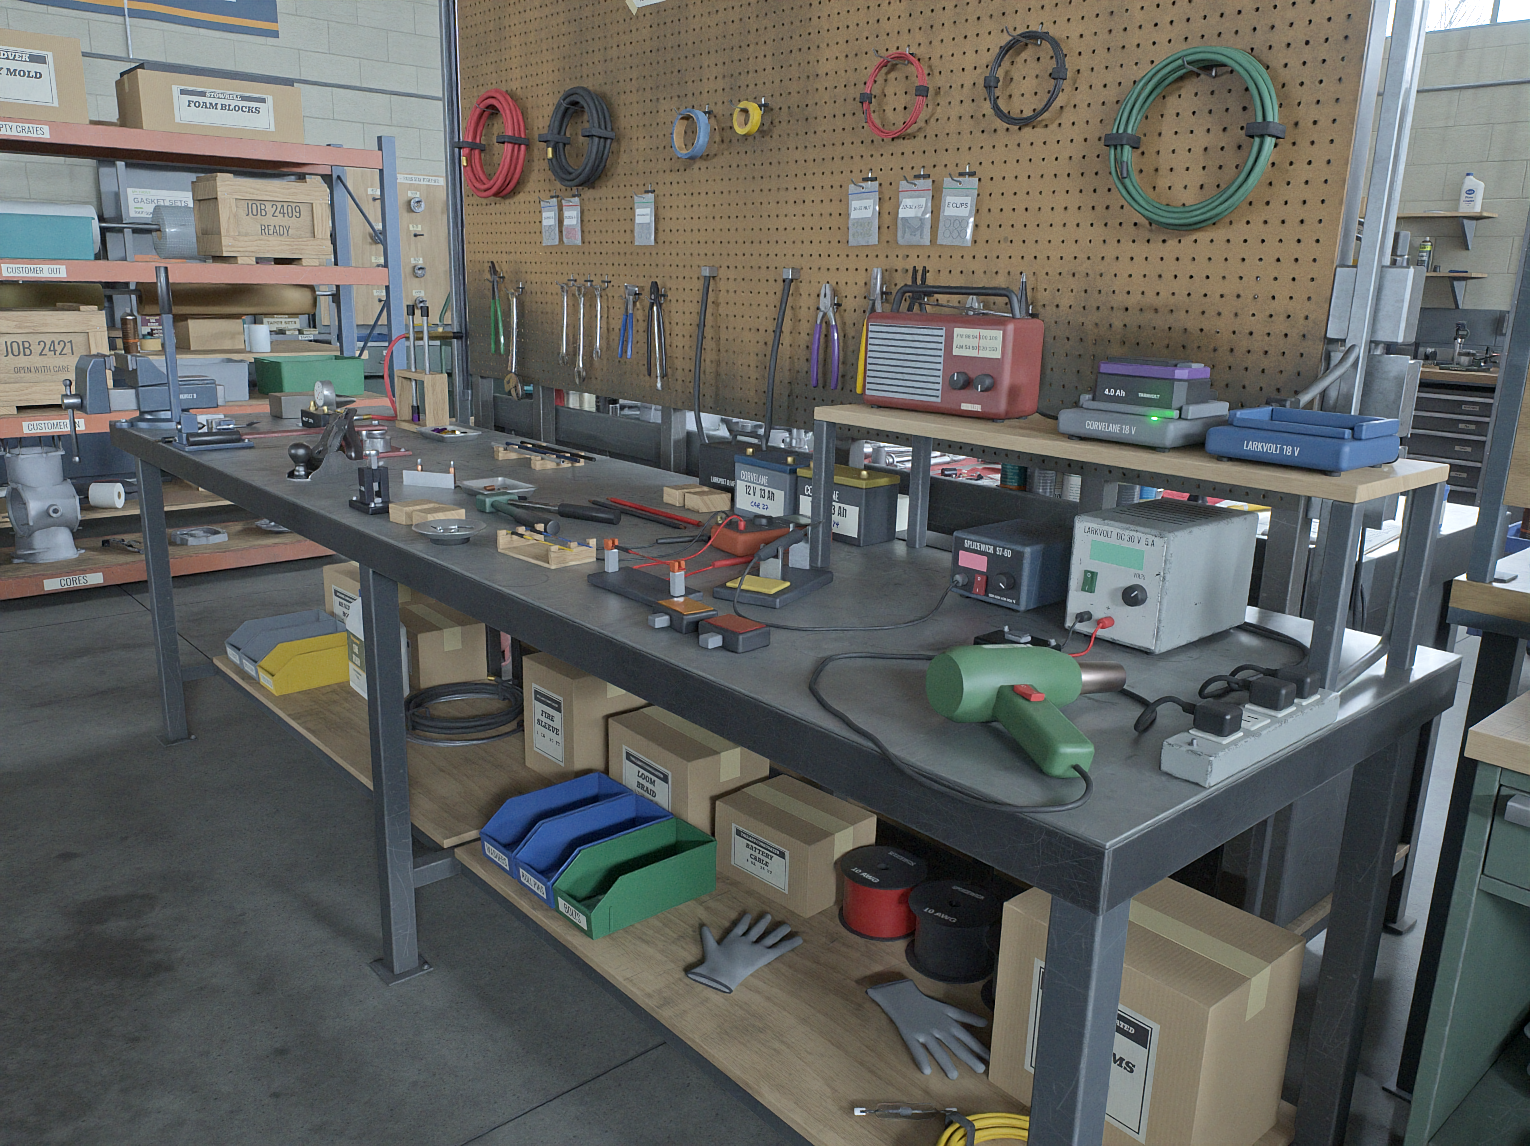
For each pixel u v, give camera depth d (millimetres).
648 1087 1947
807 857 2014
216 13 7181
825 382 2326
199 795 2961
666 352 2699
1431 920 1899
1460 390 6257
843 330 2268
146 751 3216
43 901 2458
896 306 1666
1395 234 1718
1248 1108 1495
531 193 3029
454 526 1837
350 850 2704
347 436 2439
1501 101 6521
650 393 2770
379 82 7938
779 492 1977
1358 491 1132
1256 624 1474
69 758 3158
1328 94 1544
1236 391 1697
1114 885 923
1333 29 1527
